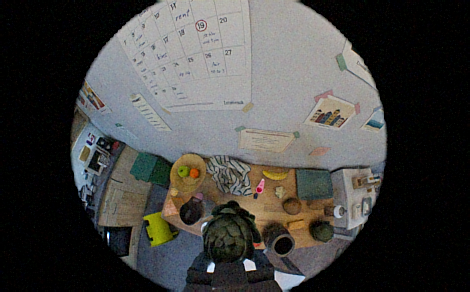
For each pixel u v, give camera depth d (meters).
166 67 0.164
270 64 0.138
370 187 0.244
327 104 0.162
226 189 0.494
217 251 0.092
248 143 0.381
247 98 0.211
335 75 0.106
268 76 0.158
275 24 0.080
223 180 0.492
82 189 0.358
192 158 0.605
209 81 0.189
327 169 0.472
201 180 0.512
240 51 0.129
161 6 0.051
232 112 0.259
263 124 0.276
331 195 0.365
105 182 0.595
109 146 0.769
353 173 0.346
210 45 0.125
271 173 0.498
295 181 0.478
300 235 0.317
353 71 0.076
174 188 0.530
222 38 0.113
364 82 0.075
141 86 0.210
